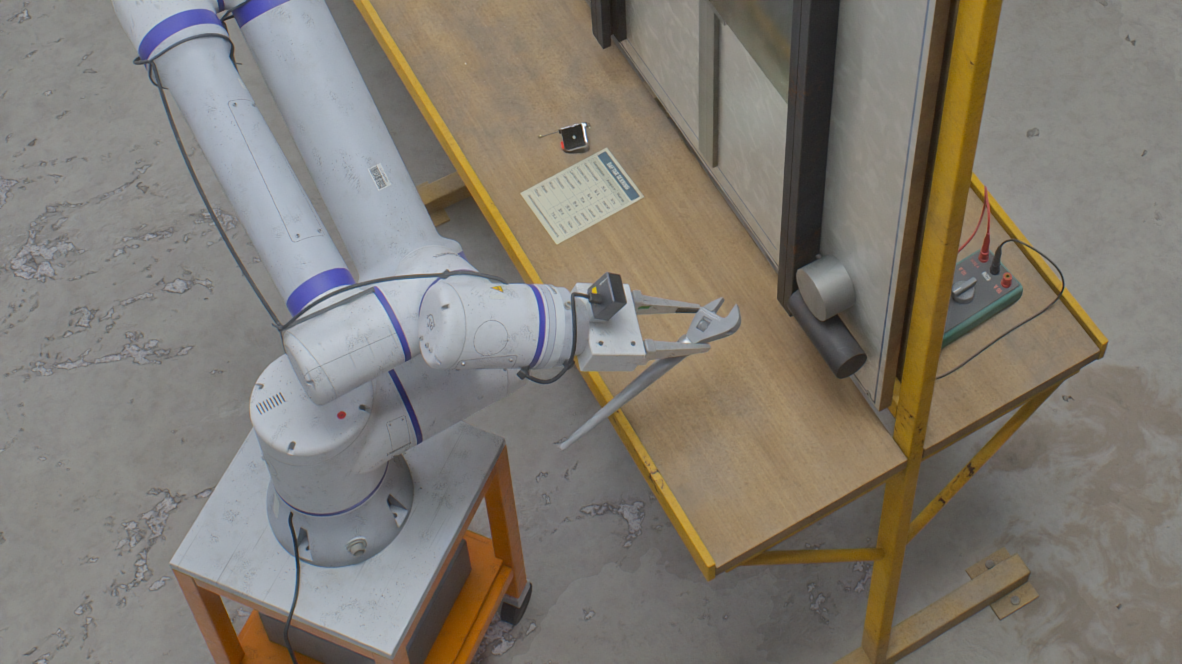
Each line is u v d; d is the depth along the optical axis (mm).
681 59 2788
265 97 3938
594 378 2714
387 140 2702
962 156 2151
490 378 2656
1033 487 3447
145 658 3216
